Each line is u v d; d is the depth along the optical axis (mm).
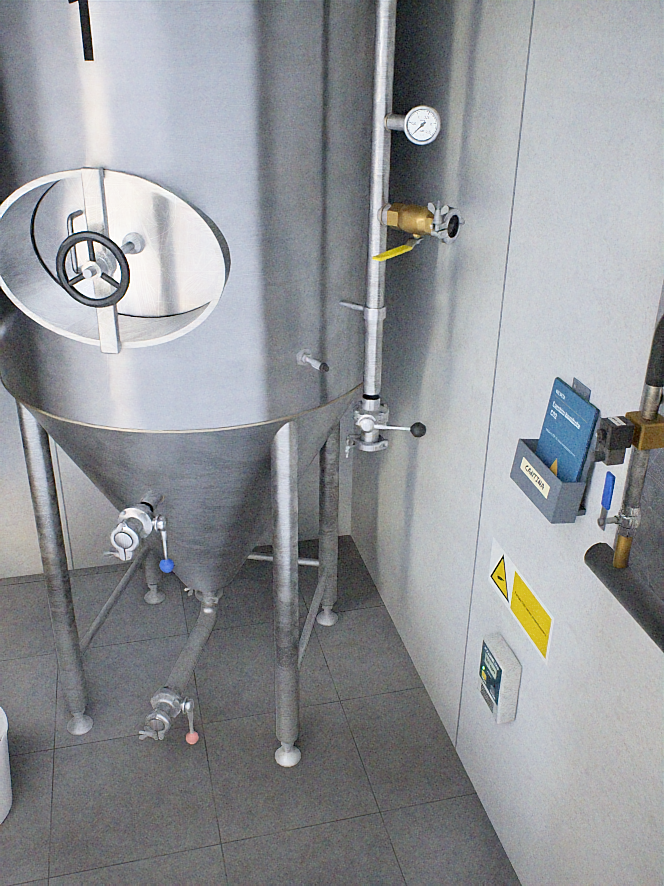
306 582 3054
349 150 1715
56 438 1983
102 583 3035
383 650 2739
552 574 1711
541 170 1595
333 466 2584
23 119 1562
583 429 1501
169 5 1435
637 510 1265
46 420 1899
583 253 1481
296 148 1617
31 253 1782
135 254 1745
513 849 2046
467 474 2097
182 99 1502
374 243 1714
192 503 2029
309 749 2375
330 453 2561
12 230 1700
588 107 1421
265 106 1553
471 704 2225
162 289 1789
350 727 2449
